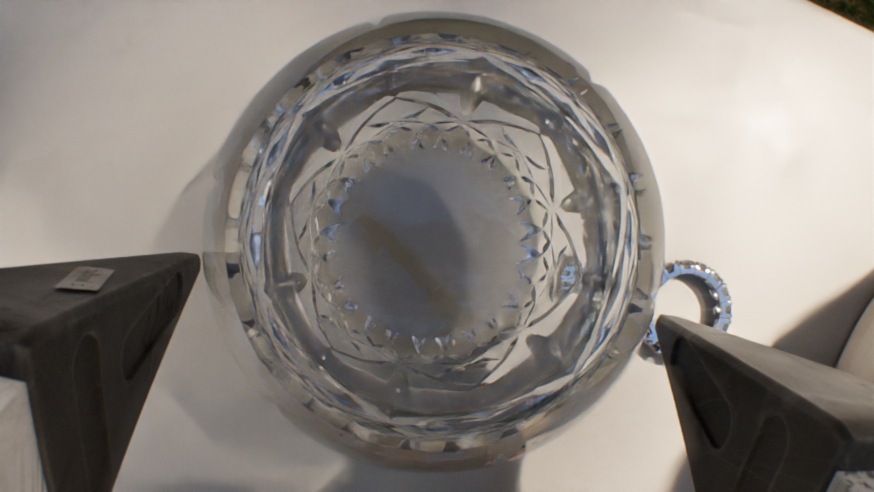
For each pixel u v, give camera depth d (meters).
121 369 0.083
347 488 0.152
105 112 0.149
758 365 0.088
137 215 0.150
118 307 0.080
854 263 0.158
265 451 0.151
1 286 0.072
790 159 0.157
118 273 0.090
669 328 0.115
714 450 0.091
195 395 0.150
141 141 0.150
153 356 0.096
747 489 0.082
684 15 0.156
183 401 0.150
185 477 0.150
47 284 0.077
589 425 0.155
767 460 0.078
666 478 0.155
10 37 0.148
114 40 0.149
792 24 0.157
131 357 0.088
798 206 0.157
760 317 0.157
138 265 0.098
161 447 0.150
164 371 0.150
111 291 0.079
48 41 0.148
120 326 0.081
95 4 0.149
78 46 0.149
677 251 0.155
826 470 0.064
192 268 0.112
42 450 0.061
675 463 0.156
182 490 0.150
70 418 0.068
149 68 0.150
